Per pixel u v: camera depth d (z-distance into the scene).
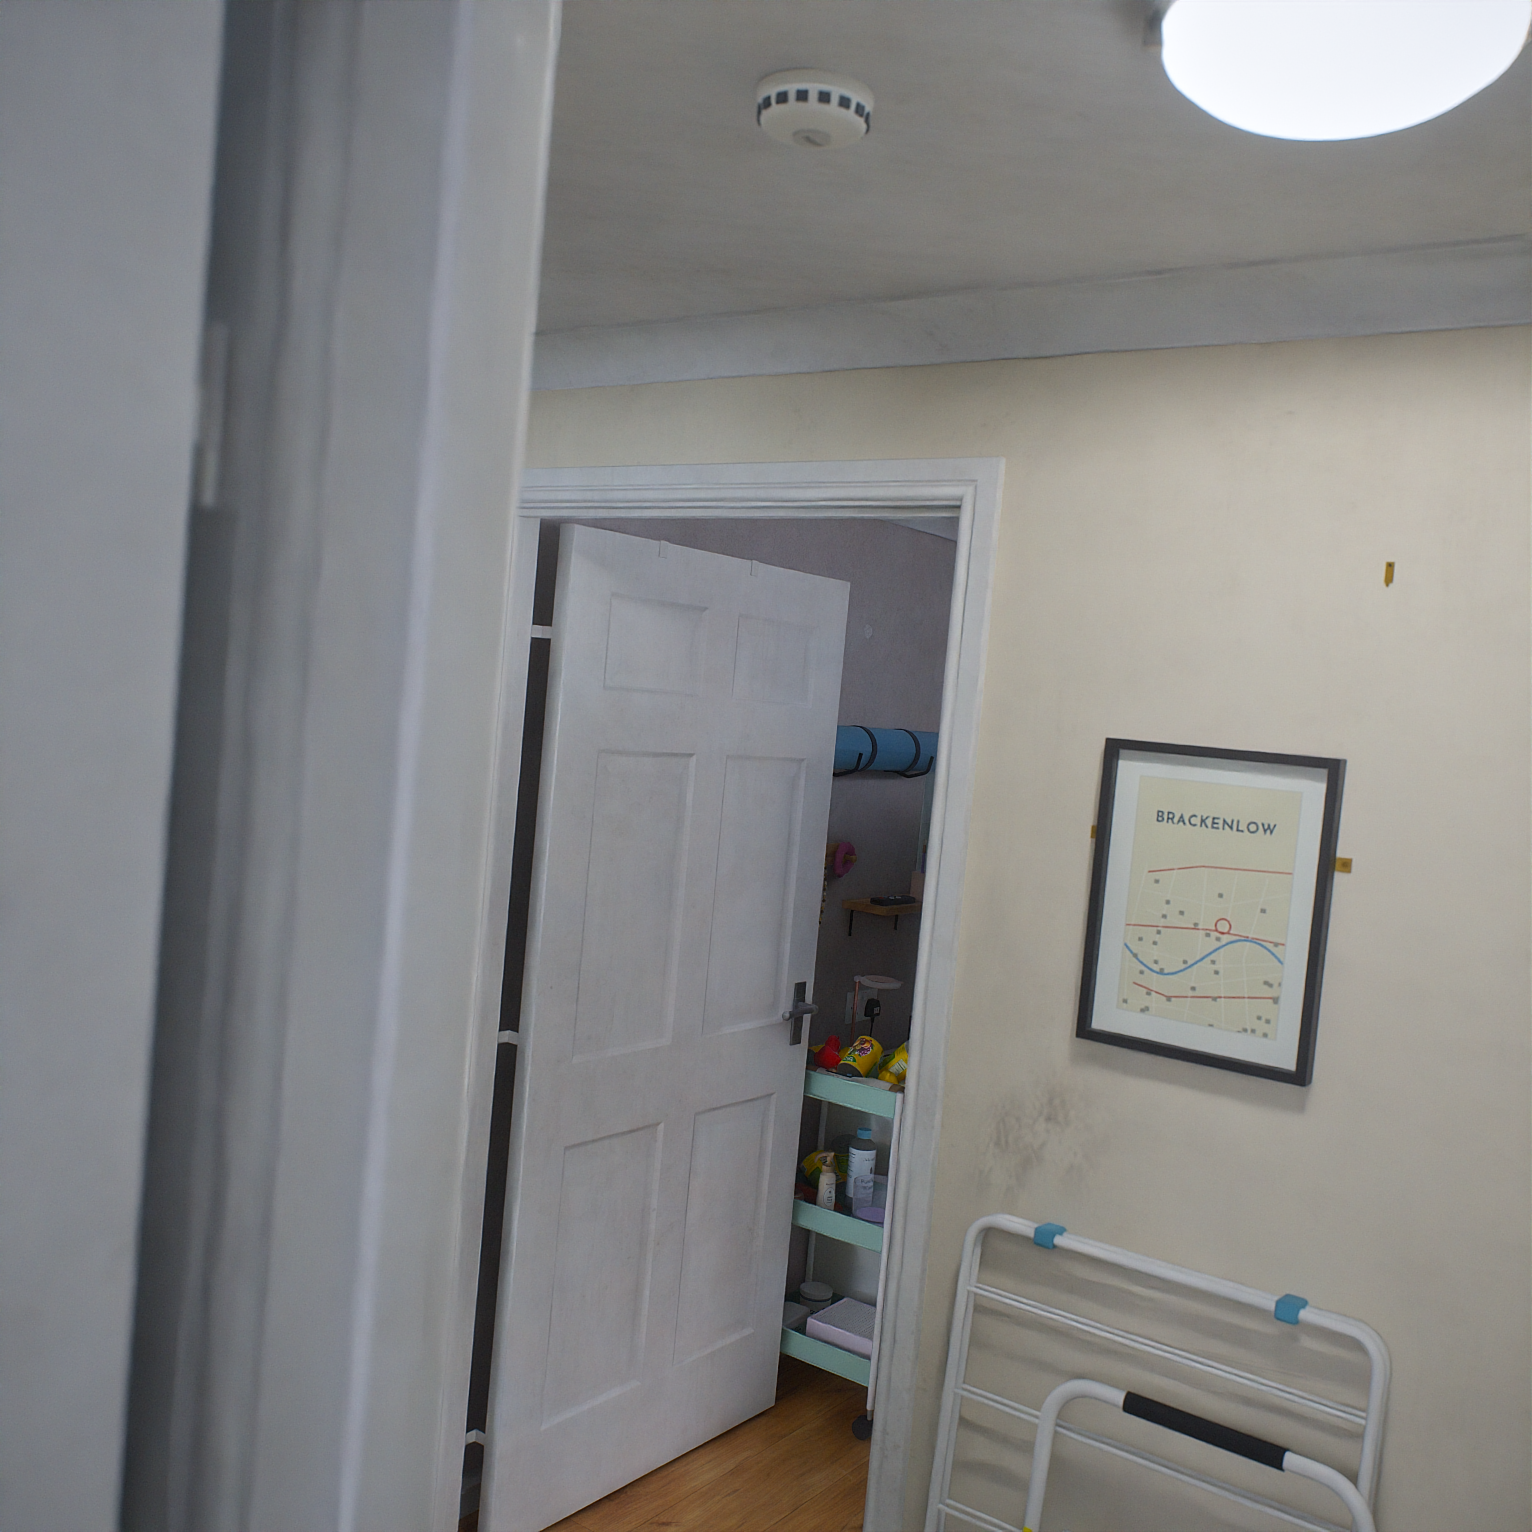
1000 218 1.736
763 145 1.574
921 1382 2.141
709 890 3.219
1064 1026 2.020
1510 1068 1.702
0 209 0.461
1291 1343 1.840
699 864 3.183
